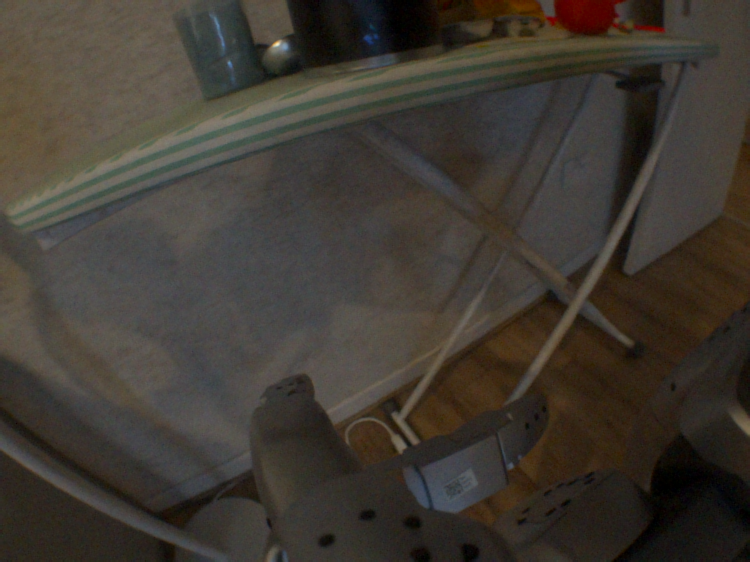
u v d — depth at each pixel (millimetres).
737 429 98
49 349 475
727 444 102
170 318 578
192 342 623
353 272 734
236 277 608
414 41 182
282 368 768
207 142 170
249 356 707
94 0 295
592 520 132
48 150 357
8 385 450
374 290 789
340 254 696
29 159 346
